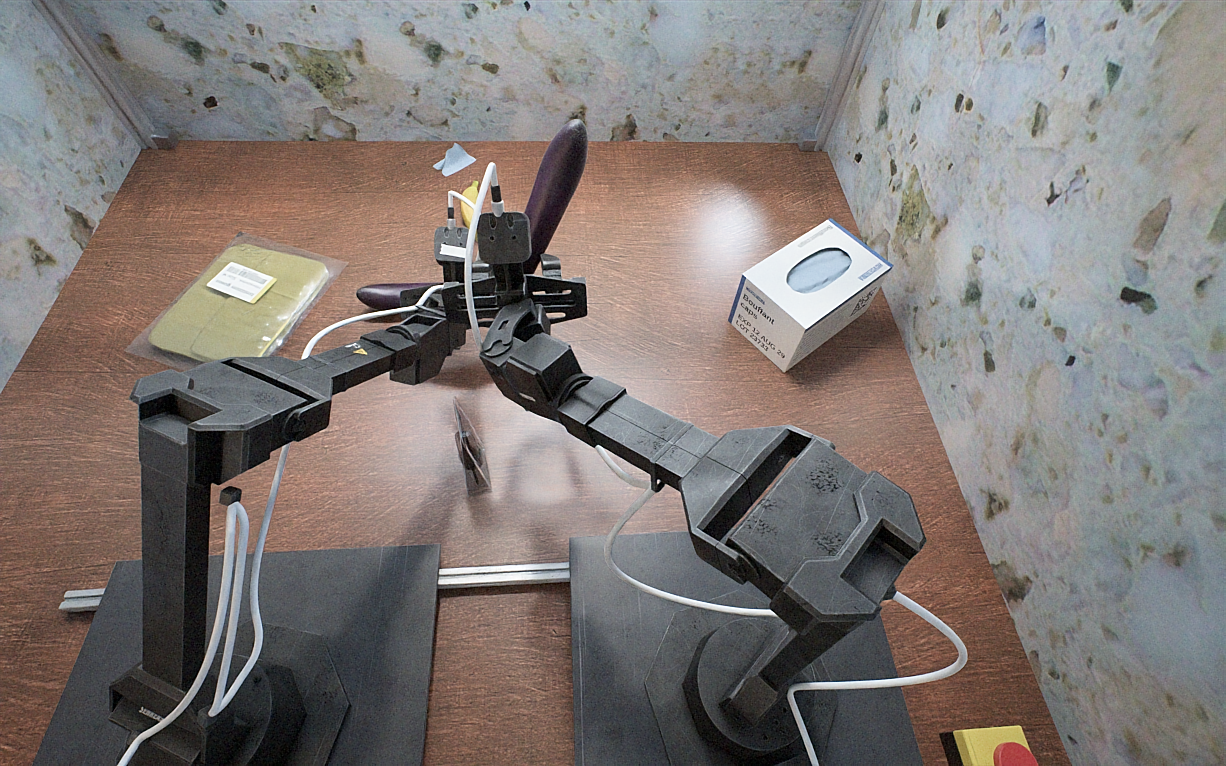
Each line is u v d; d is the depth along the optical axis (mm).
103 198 1069
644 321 1011
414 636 704
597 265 1073
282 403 468
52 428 846
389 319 983
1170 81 562
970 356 848
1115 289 620
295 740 635
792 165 1259
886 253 1065
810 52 1135
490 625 741
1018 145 746
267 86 1112
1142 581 602
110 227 1054
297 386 502
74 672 666
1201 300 539
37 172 943
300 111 1157
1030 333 736
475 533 802
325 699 657
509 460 861
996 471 802
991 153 793
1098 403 644
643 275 1067
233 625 474
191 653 498
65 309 955
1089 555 661
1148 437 590
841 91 1176
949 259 889
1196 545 550
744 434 404
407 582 737
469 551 788
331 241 1067
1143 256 590
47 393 875
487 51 1089
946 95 883
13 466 814
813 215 1179
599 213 1145
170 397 438
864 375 978
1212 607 539
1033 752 701
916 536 338
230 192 1119
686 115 1228
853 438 914
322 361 561
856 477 363
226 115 1153
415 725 656
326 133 1199
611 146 1256
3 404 862
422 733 652
